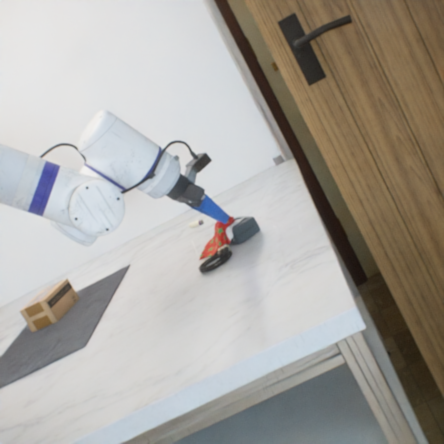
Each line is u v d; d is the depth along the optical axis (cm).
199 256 161.3
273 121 214.3
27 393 131.1
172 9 210.9
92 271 210.9
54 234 228.6
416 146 154.9
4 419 123.9
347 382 178.4
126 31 212.9
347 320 93.8
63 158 222.7
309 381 188.9
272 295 113.2
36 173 122.8
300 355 95.2
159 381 103.7
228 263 143.6
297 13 150.4
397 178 157.3
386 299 269.6
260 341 98.5
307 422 170.6
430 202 157.8
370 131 155.2
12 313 213.7
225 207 198.5
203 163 149.8
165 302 140.6
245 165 220.8
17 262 231.3
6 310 223.7
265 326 102.6
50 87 217.7
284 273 120.2
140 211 225.6
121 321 144.1
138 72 215.6
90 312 162.9
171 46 213.4
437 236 159.7
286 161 216.5
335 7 149.1
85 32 213.5
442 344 166.7
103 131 137.4
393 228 160.5
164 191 144.6
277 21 151.4
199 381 96.7
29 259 230.9
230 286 128.7
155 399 98.4
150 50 213.9
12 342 175.2
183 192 147.4
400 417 97.8
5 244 230.0
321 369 96.6
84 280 204.3
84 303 174.8
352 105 154.2
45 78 217.1
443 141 153.8
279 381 97.8
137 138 141.2
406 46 149.5
